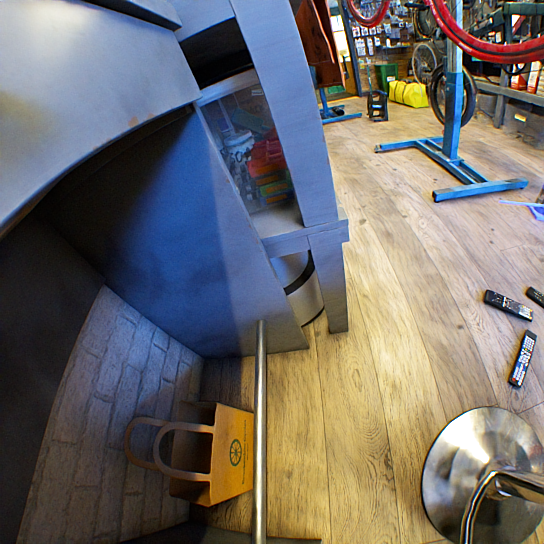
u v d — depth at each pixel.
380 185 1.273
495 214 0.834
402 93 2.309
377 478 0.432
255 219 0.499
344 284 0.558
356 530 0.349
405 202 1.103
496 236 0.760
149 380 0.563
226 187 0.313
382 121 2.102
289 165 0.328
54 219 0.327
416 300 0.744
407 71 2.720
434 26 1.779
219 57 0.670
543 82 0.729
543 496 0.132
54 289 0.329
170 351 0.690
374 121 2.119
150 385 0.560
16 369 0.217
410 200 1.101
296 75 0.226
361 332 0.746
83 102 0.065
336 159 1.684
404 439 0.478
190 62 0.554
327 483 0.466
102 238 0.374
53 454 0.234
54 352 0.299
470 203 0.940
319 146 0.303
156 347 0.632
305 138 0.295
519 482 0.152
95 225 0.349
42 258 0.310
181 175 0.294
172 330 0.668
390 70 2.629
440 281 0.751
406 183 1.212
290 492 0.473
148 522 0.336
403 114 2.148
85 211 0.323
